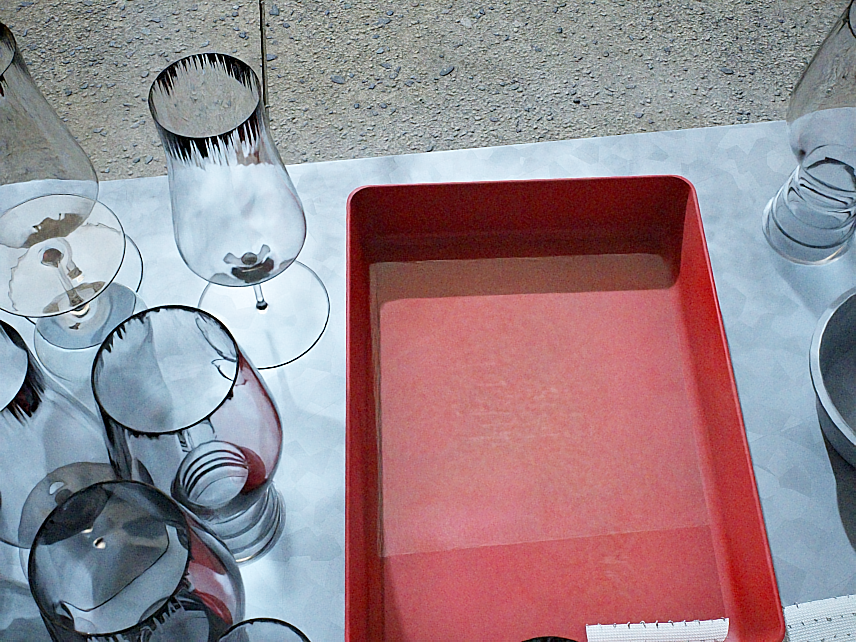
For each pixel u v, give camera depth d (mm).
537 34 1673
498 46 1662
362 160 766
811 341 632
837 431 620
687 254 691
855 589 610
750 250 725
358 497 605
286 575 616
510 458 644
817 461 649
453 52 1656
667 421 655
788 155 765
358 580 580
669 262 713
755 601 575
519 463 642
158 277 718
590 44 1662
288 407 669
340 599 609
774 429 659
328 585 613
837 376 673
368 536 616
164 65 1648
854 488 640
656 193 704
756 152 767
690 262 685
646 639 586
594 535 619
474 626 593
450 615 597
